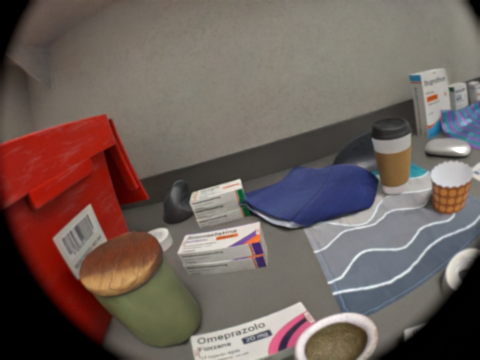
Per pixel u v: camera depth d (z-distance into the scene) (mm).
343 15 508
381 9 505
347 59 530
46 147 164
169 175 544
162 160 555
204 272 265
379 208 289
